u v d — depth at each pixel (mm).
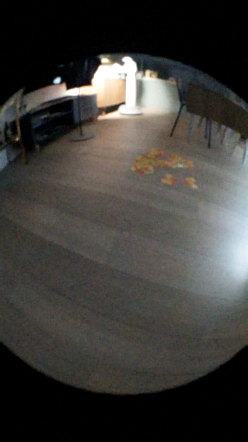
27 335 374
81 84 874
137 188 883
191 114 1133
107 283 554
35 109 912
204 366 286
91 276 569
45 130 1502
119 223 727
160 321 461
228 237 677
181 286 542
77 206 793
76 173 985
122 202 811
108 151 1183
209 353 335
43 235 678
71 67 609
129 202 811
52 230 697
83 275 570
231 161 1255
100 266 596
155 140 1367
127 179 935
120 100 2195
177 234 691
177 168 1040
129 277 570
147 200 823
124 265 600
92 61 640
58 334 411
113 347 399
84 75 790
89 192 860
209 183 950
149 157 1114
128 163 1057
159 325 451
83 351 378
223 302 479
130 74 1539
